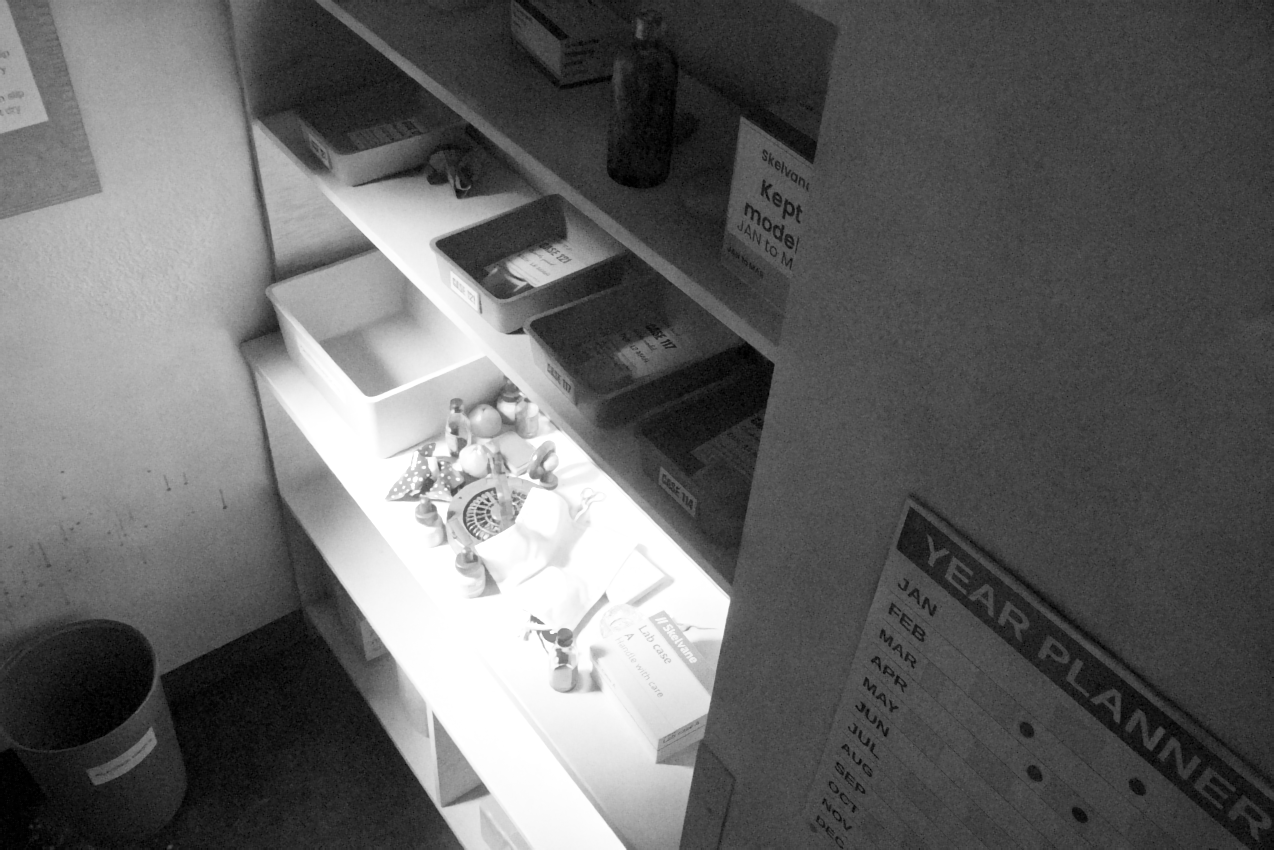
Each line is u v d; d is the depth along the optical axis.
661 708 1.500
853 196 0.688
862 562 0.819
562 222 1.626
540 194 1.726
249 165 1.921
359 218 1.654
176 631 2.459
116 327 1.947
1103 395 0.596
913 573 0.769
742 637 1.003
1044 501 0.657
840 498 0.812
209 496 2.293
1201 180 0.509
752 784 1.095
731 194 1.001
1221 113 0.491
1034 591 0.690
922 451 0.724
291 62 1.837
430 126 1.852
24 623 2.196
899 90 0.629
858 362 0.741
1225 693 0.604
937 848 0.870
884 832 0.924
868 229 0.688
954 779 0.819
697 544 1.222
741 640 1.006
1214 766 0.622
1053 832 0.753
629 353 1.447
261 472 2.341
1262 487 0.542
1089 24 0.524
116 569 2.257
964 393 0.675
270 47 1.801
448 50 1.352
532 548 1.701
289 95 1.868
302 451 2.347
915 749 0.845
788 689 0.972
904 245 0.669
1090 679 0.673
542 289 1.445
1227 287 0.518
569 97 1.279
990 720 0.762
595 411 1.322
